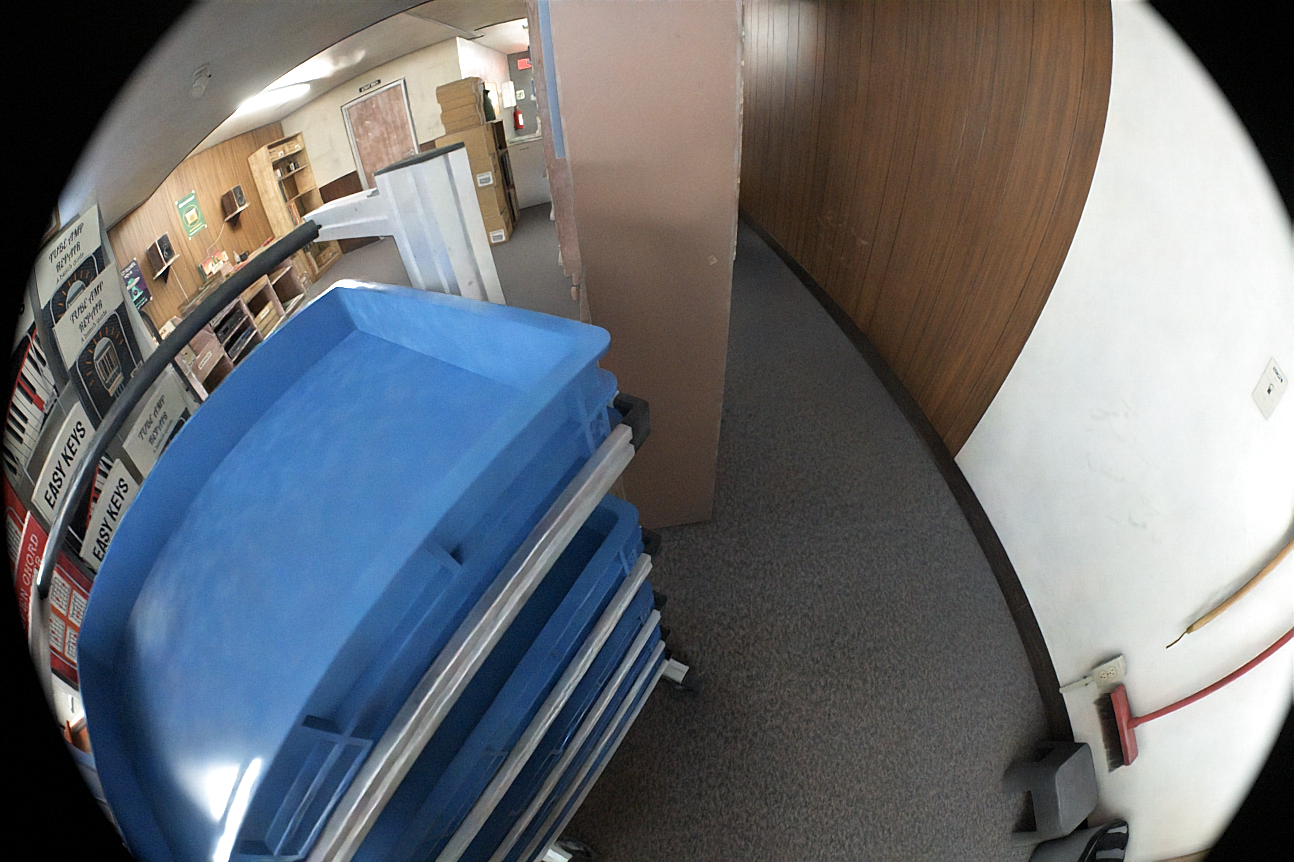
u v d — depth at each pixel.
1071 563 0.826
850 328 2.023
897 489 1.444
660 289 0.710
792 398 1.760
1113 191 0.422
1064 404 0.826
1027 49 0.387
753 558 1.301
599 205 0.566
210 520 0.214
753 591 1.230
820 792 0.831
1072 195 0.565
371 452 0.256
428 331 0.295
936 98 0.868
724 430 1.649
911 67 0.882
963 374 1.268
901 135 1.147
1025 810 0.624
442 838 0.220
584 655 0.337
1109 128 0.318
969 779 0.762
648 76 0.408
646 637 0.537
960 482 1.370
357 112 2.600
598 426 0.239
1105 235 0.514
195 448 0.223
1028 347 0.929
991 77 0.591
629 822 0.806
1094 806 0.409
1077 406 0.776
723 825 0.795
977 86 0.668
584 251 0.626
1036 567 0.981
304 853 0.077
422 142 3.225
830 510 1.401
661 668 0.823
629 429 0.253
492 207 2.855
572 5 0.295
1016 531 1.080
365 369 0.325
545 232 3.225
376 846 0.197
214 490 0.236
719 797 0.848
